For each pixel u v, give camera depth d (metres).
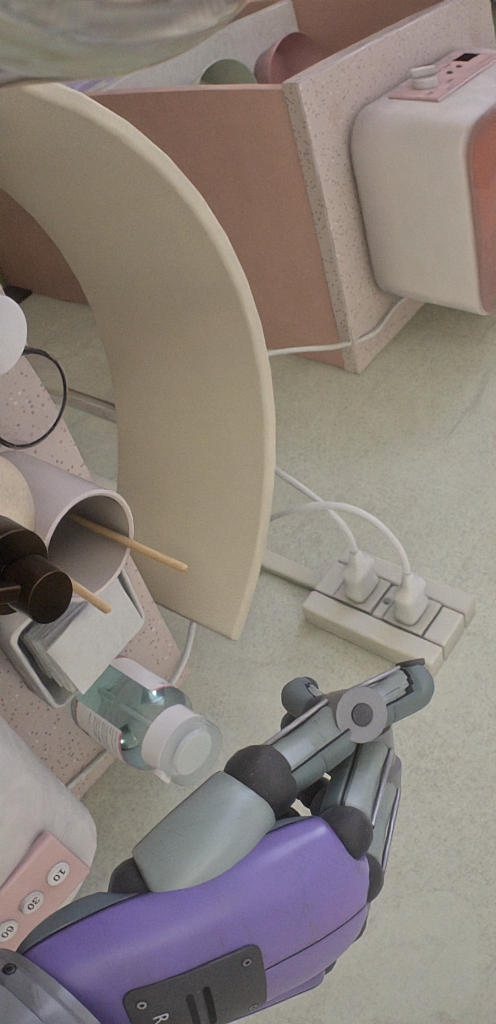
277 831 0.207
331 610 0.627
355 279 0.800
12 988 0.164
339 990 0.435
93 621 0.466
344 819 0.213
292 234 0.784
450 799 0.514
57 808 0.434
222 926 0.187
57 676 0.475
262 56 0.985
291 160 0.716
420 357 0.863
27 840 0.406
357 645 0.623
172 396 0.575
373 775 0.234
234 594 0.590
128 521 0.416
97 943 0.180
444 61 0.766
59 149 0.400
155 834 0.206
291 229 0.780
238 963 0.187
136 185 0.423
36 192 0.464
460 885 0.468
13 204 1.067
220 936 0.186
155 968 0.179
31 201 0.477
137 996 0.175
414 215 0.720
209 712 0.613
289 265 0.818
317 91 0.665
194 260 0.473
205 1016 0.187
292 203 0.754
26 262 1.154
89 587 0.416
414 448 0.765
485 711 0.555
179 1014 0.181
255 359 0.515
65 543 0.444
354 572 0.606
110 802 0.573
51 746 0.536
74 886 0.439
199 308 0.508
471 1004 0.407
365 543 0.697
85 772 0.564
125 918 0.185
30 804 0.408
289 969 0.200
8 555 0.262
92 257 0.516
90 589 0.414
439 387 0.820
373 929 0.461
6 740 0.397
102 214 0.467
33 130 0.377
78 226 0.489
